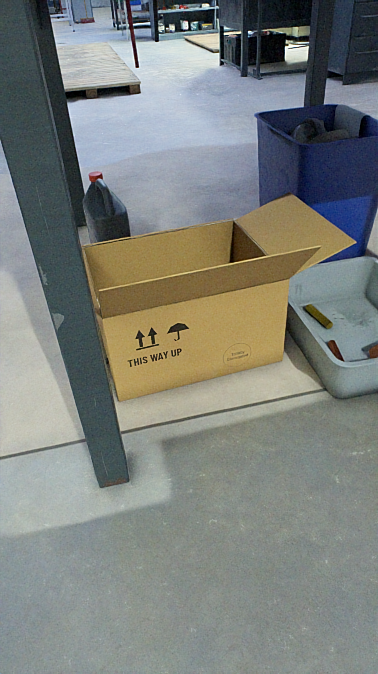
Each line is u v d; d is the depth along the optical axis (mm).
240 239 1286
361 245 1550
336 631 708
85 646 710
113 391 1141
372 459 947
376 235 1709
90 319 691
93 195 1531
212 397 1108
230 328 1081
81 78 4153
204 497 899
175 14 7109
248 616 730
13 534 860
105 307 896
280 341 1152
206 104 3509
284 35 4736
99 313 970
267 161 1580
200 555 810
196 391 1126
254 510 872
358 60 3680
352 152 1335
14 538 854
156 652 698
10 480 953
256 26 4086
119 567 802
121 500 903
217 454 977
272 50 4779
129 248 1263
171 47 6252
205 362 1119
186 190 2159
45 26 1503
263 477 927
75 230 610
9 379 1196
